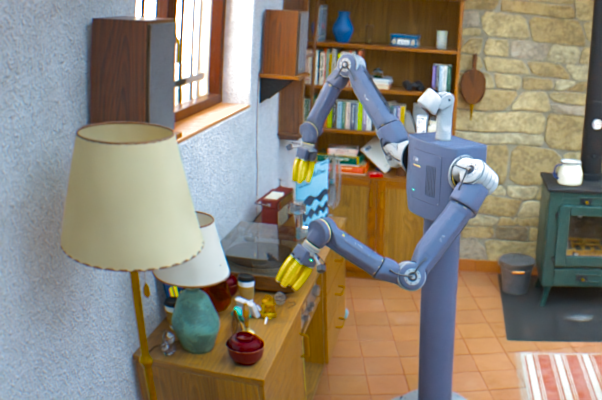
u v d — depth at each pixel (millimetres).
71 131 1518
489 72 4875
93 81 1588
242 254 2574
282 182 3959
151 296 2026
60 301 1413
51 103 1410
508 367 3577
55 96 1429
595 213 4339
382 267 2347
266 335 2124
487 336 3944
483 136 4903
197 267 1836
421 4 4754
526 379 3451
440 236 2437
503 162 4941
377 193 4552
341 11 4541
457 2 4771
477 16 4817
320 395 3066
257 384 1837
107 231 1246
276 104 3743
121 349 1752
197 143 2507
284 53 3347
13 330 1166
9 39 1203
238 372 1851
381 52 4768
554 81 4914
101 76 1589
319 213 3375
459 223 2474
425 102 2664
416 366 3496
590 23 4883
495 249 5001
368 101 2925
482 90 4805
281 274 2263
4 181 1192
